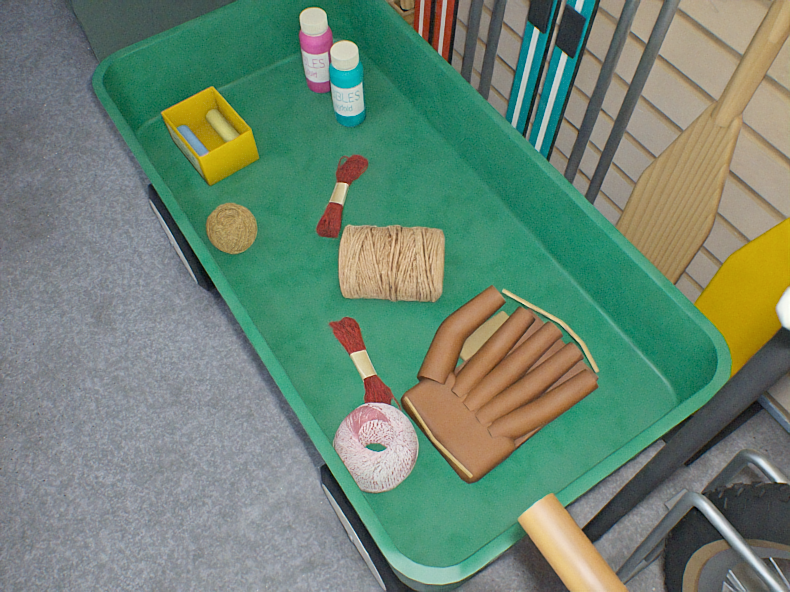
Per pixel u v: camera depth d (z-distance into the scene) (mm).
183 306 1161
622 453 673
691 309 750
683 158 819
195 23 993
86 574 953
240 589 940
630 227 956
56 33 1504
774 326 820
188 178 1012
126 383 1093
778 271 778
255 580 946
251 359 1110
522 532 638
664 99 919
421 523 764
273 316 896
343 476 666
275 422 1057
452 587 716
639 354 860
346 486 662
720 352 724
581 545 409
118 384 1093
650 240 933
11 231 1243
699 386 759
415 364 859
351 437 734
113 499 1003
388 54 1057
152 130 1060
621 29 810
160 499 1002
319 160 1025
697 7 804
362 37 1107
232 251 924
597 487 1000
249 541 971
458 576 620
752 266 806
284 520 985
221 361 1109
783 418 1029
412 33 975
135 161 1320
